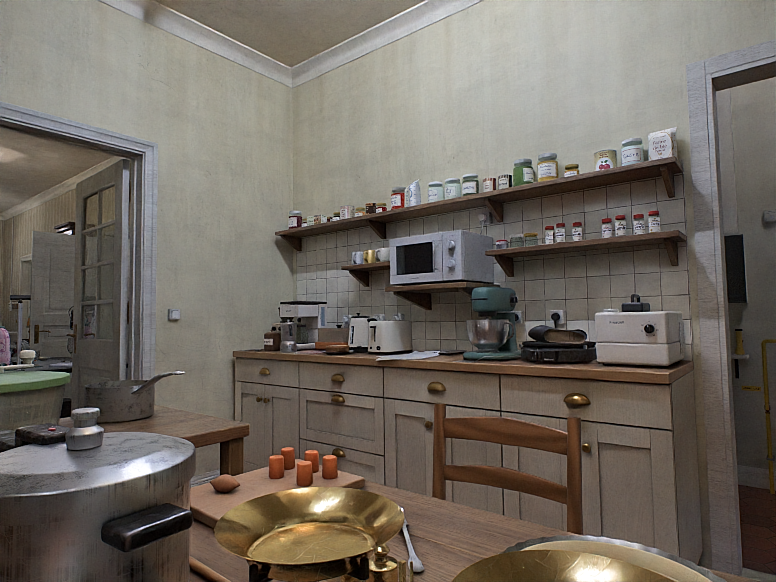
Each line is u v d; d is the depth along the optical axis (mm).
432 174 3093
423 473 2397
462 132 2968
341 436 2736
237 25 3289
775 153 3176
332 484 975
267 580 424
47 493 444
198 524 841
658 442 1764
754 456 3187
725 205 3292
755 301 3213
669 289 2244
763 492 3070
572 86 2563
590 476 1905
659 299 2267
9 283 8572
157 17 3106
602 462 1887
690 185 2215
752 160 3250
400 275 2751
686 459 1919
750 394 3211
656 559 652
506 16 2814
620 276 2376
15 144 5407
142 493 488
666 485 1744
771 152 3189
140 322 2958
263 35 3408
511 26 2792
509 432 1190
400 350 2862
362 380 2654
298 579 410
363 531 505
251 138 3647
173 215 3151
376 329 2827
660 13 2316
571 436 1079
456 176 2983
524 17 2744
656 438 1769
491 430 1216
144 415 1255
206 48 3383
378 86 3402
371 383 2614
